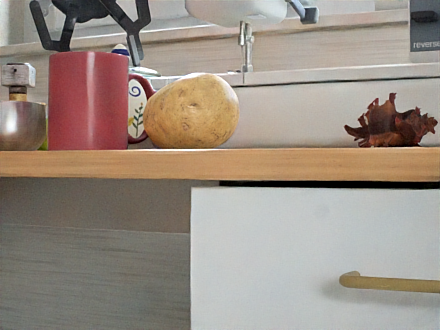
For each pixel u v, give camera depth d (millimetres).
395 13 1281
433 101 762
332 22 1331
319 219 616
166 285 1508
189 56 1493
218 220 657
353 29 1345
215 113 725
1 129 881
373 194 596
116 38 1534
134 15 1630
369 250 597
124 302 1552
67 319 1617
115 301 1562
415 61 798
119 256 1559
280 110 837
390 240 590
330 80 815
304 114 824
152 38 1496
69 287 1615
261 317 637
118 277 1559
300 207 624
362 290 599
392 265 589
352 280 567
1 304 1702
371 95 792
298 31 1388
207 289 660
